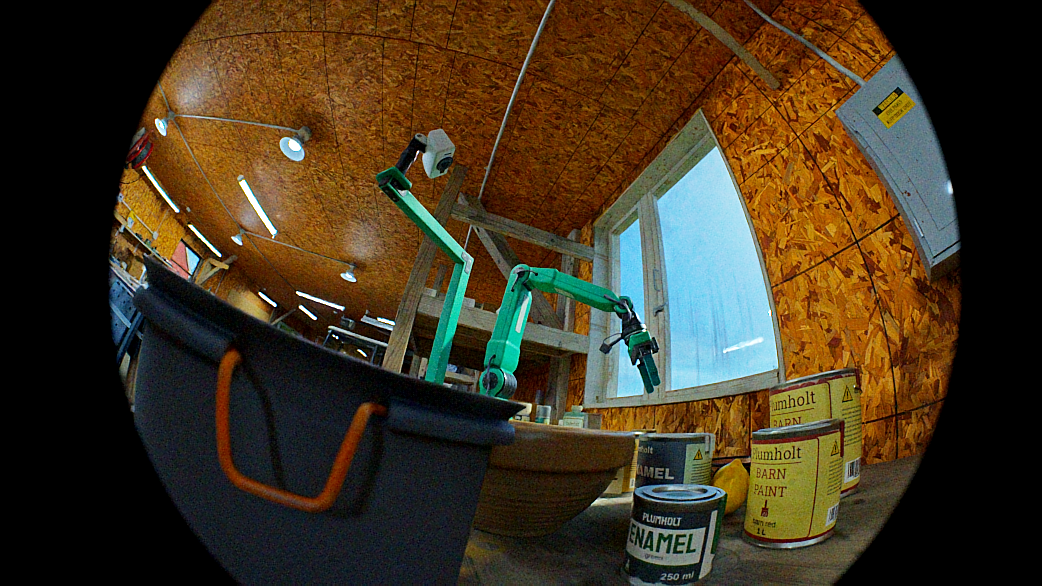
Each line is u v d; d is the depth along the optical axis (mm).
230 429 58
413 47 1056
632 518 167
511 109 1385
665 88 1124
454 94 1317
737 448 579
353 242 2899
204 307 57
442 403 107
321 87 1205
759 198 732
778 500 150
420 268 1422
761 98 725
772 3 551
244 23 632
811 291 512
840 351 396
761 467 188
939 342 151
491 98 1331
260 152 1638
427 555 86
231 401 61
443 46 1061
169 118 909
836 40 350
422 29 970
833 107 436
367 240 2822
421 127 1525
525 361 2315
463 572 135
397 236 2682
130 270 1284
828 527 101
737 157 844
